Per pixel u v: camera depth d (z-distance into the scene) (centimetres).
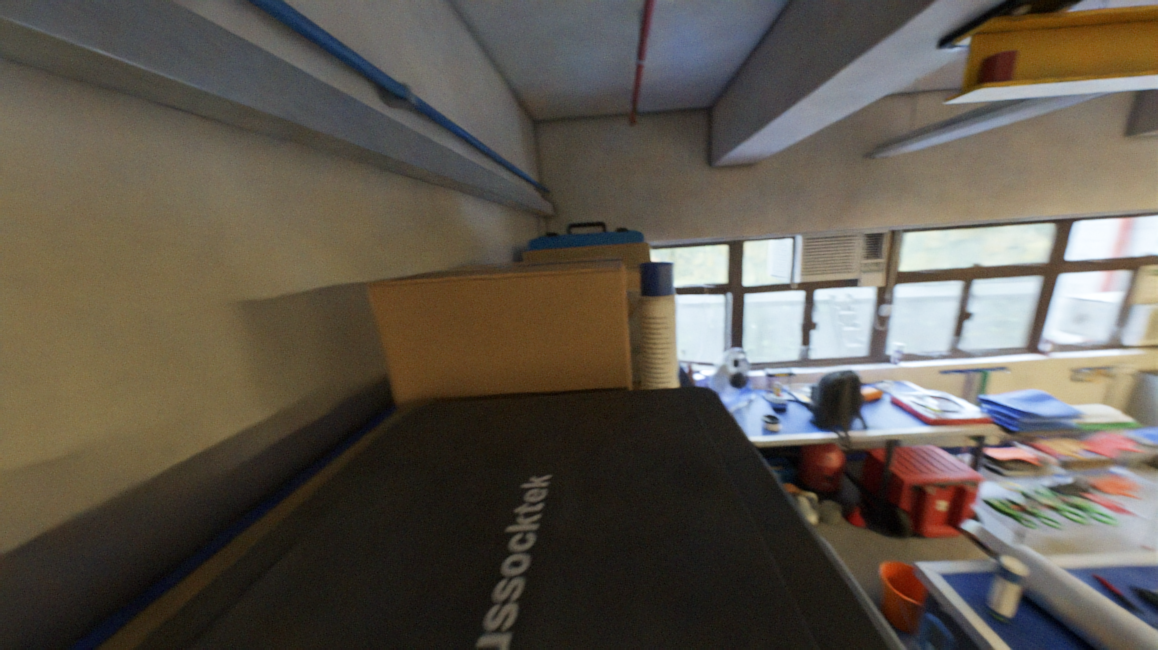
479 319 40.2
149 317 35.2
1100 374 311.1
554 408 36.6
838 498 295.3
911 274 303.1
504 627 15.9
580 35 132.3
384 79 66.2
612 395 39.4
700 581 17.5
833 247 289.0
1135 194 231.7
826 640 14.9
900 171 228.5
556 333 40.4
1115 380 314.8
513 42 133.9
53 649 28.2
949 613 129.1
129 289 33.9
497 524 21.9
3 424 26.6
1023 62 76.5
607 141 224.4
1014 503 249.8
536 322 40.1
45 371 28.6
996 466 249.0
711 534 20.1
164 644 16.5
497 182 122.7
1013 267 301.2
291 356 50.0
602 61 152.9
